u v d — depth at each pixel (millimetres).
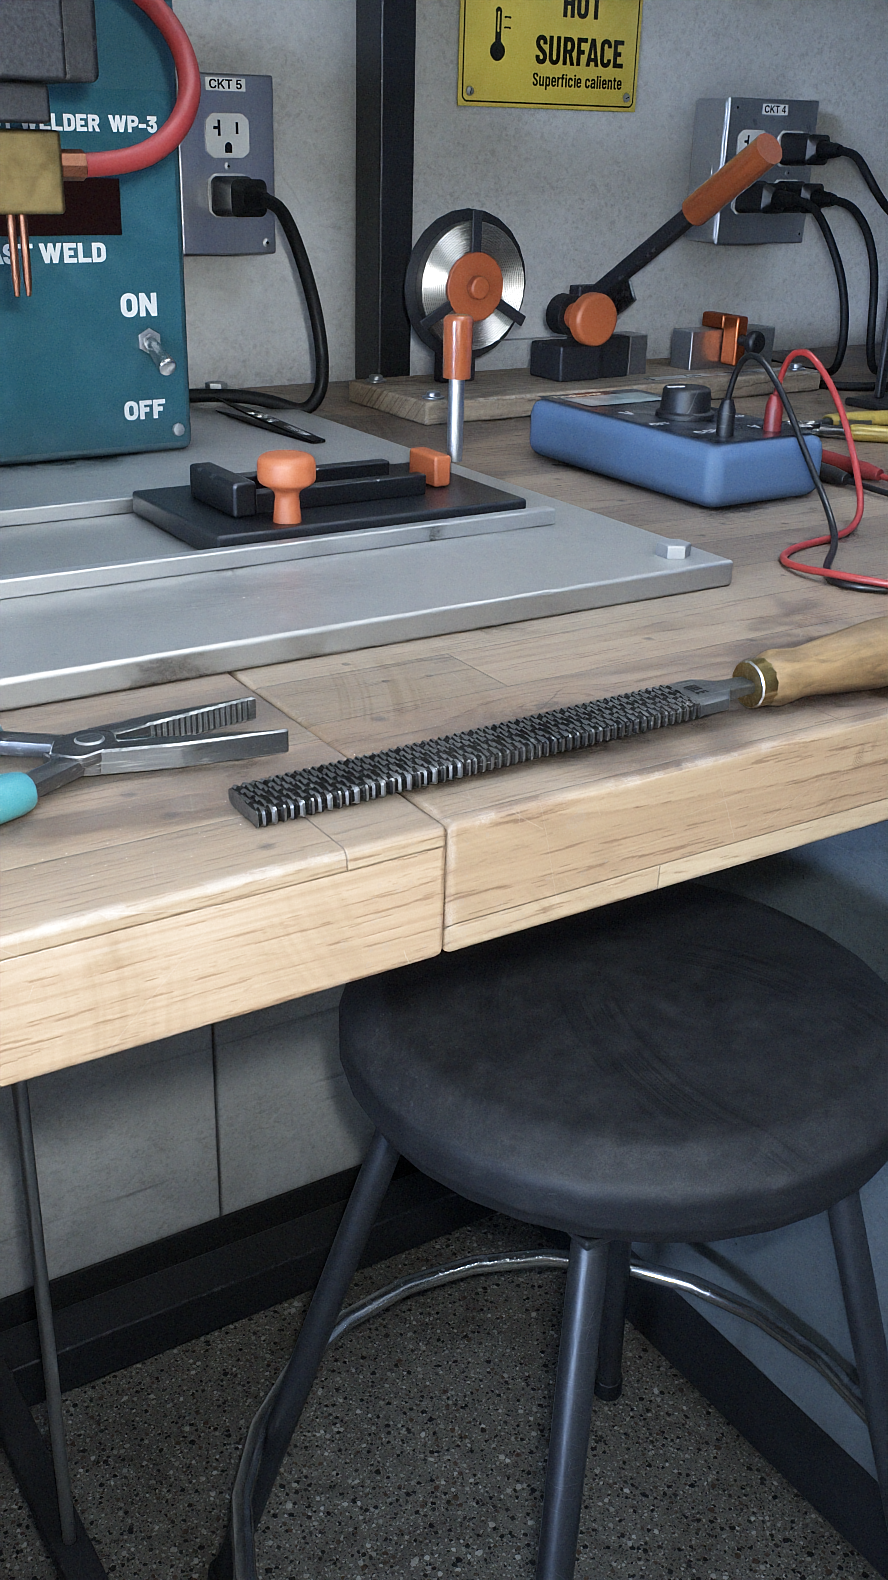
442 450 937
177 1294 1339
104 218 782
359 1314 1213
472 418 1030
